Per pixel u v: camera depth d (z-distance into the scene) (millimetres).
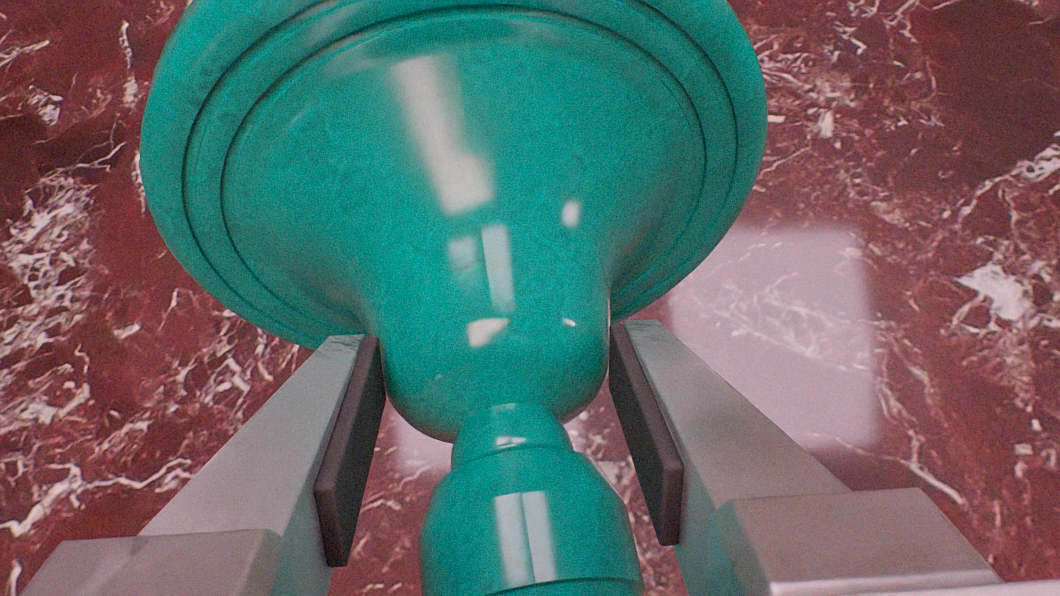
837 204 362
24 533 338
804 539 52
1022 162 359
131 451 350
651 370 83
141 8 505
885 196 360
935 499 294
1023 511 287
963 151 366
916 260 342
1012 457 297
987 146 366
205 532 54
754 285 347
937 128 374
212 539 54
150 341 378
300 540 62
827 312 336
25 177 444
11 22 517
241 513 60
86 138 453
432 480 324
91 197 430
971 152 365
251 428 73
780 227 360
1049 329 319
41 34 506
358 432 79
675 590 291
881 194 361
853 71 398
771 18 424
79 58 489
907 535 52
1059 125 366
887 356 323
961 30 402
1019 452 297
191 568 51
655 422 75
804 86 398
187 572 51
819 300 339
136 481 343
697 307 346
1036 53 388
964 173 360
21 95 480
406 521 317
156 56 480
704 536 62
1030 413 304
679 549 72
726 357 333
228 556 52
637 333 93
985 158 363
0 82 489
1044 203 347
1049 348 315
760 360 330
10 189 441
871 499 56
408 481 326
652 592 291
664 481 69
